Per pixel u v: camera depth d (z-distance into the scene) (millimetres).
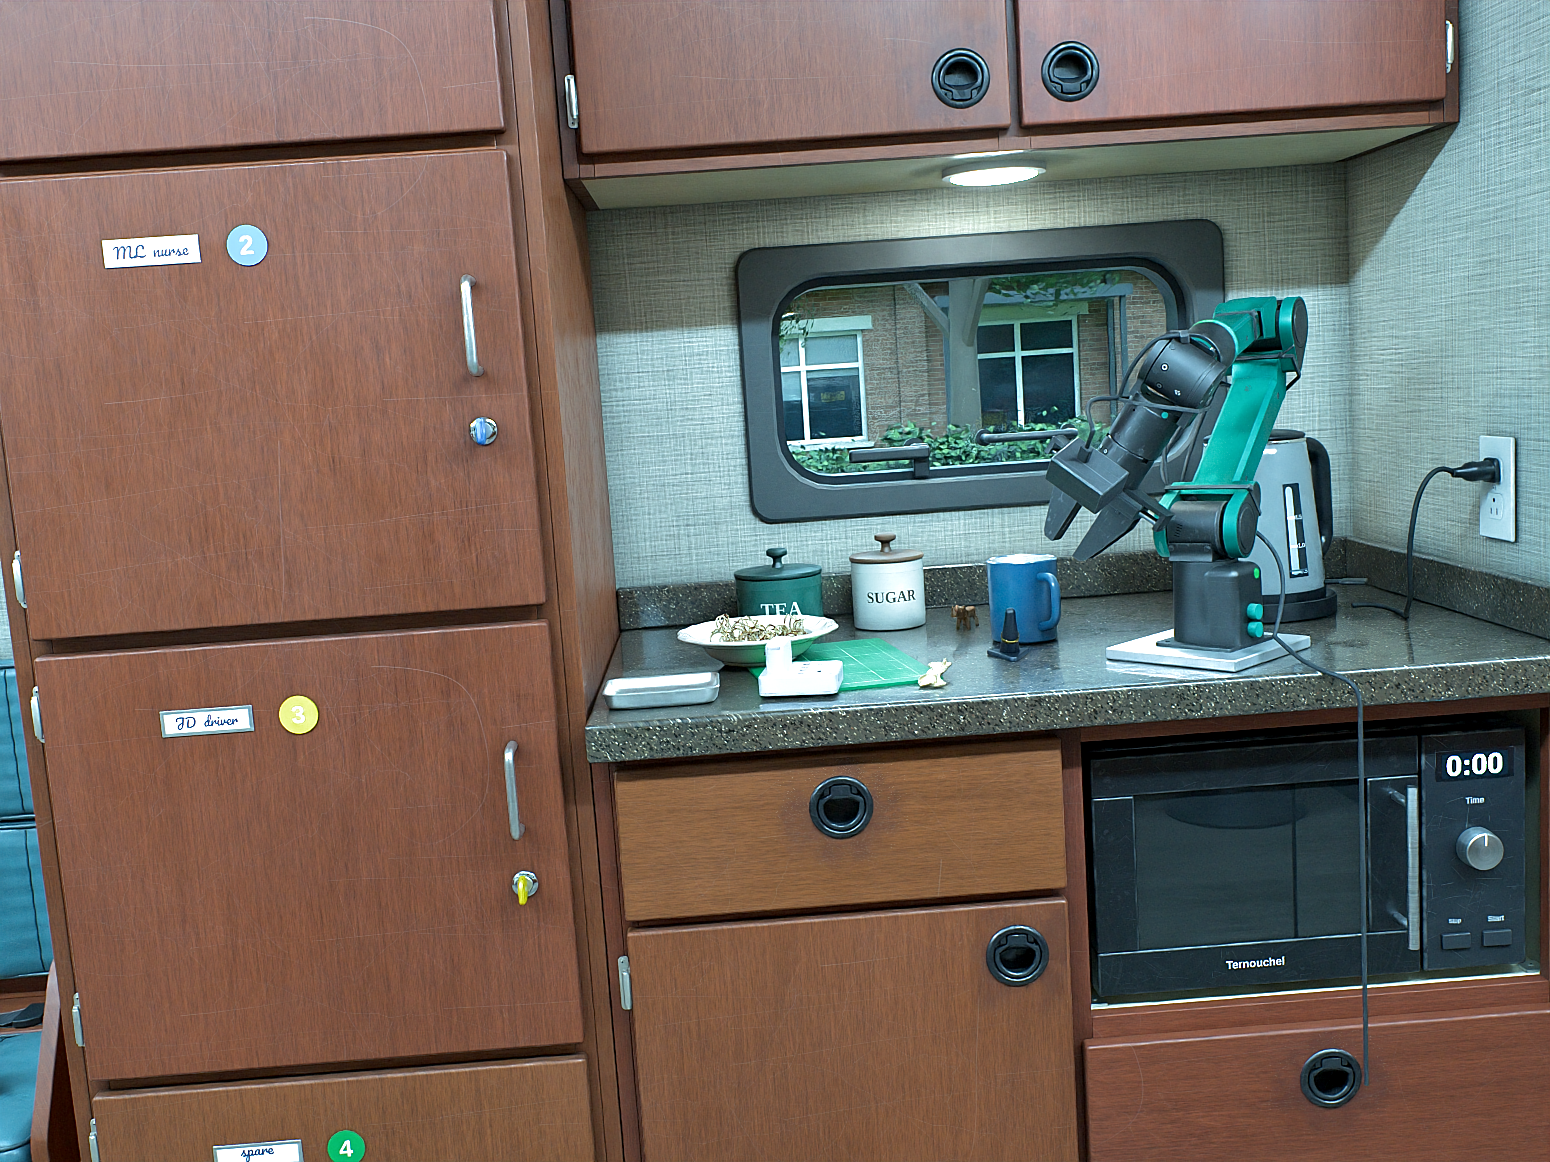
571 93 1655
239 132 1418
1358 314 2020
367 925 1520
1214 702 1497
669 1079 1552
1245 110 1684
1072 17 1663
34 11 1398
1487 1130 1591
